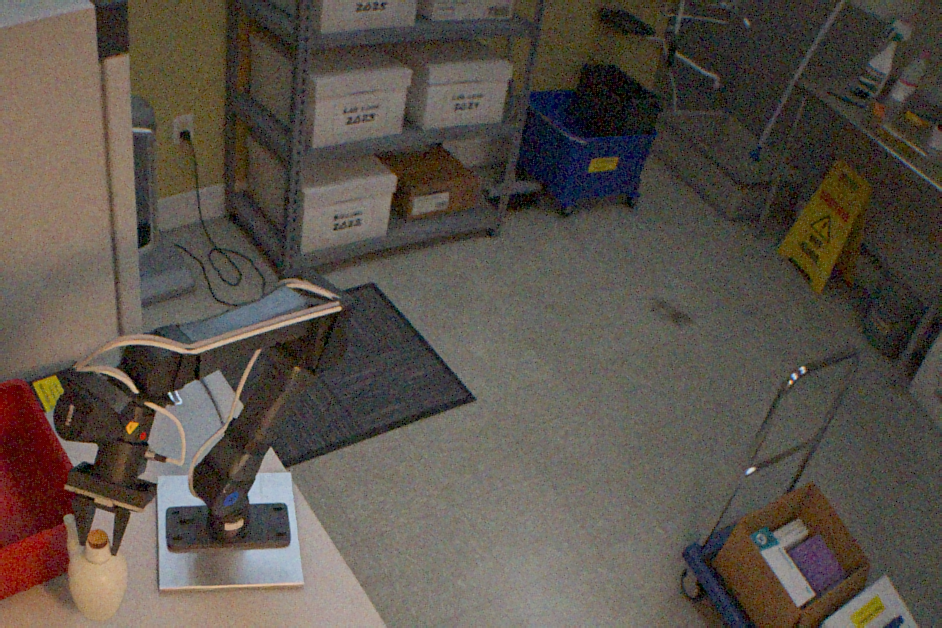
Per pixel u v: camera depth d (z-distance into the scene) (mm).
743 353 3136
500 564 2628
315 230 3061
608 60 3337
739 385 3043
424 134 2840
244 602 1496
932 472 2906
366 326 3086
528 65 2695
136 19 2565
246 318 1187
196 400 1703
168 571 1509
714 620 2545
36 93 1590
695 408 2967
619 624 2535
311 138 2728
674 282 3321
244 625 1476
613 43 3253
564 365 3035
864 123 2686
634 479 2795
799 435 2938
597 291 3250
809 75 3175
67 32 1500
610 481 2788
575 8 3034
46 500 1586
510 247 3354
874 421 3017
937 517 2788
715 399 2996
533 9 2996
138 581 1514
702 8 3171
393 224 3236
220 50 2784
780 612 2218
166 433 1664
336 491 2745
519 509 2725
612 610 2558
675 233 3507
